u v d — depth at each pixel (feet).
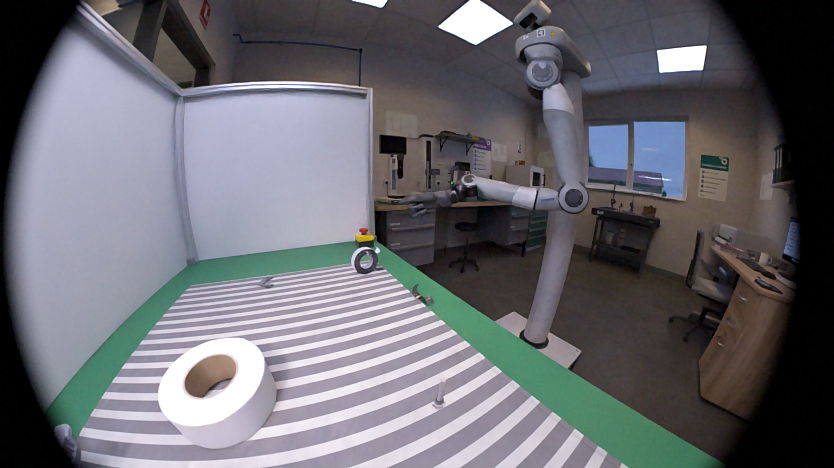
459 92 8.454
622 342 3.232
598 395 0.597
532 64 1.562
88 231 0.576
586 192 1.620
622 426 0.410
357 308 1.480
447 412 0.692
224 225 2.363
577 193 1.663
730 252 1.824
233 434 0.442
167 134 1.533
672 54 2.355
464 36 5.586
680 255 5.030
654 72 3.678
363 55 6.247
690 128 3.718
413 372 0.919
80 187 0.485
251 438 0.491
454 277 7.574
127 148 0.928
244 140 2.241
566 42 1.307
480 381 0.835
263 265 2.224
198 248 2.228
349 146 2.924
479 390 0.785
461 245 10.515
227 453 0.400
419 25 5.182
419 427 0.633
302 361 0.946
